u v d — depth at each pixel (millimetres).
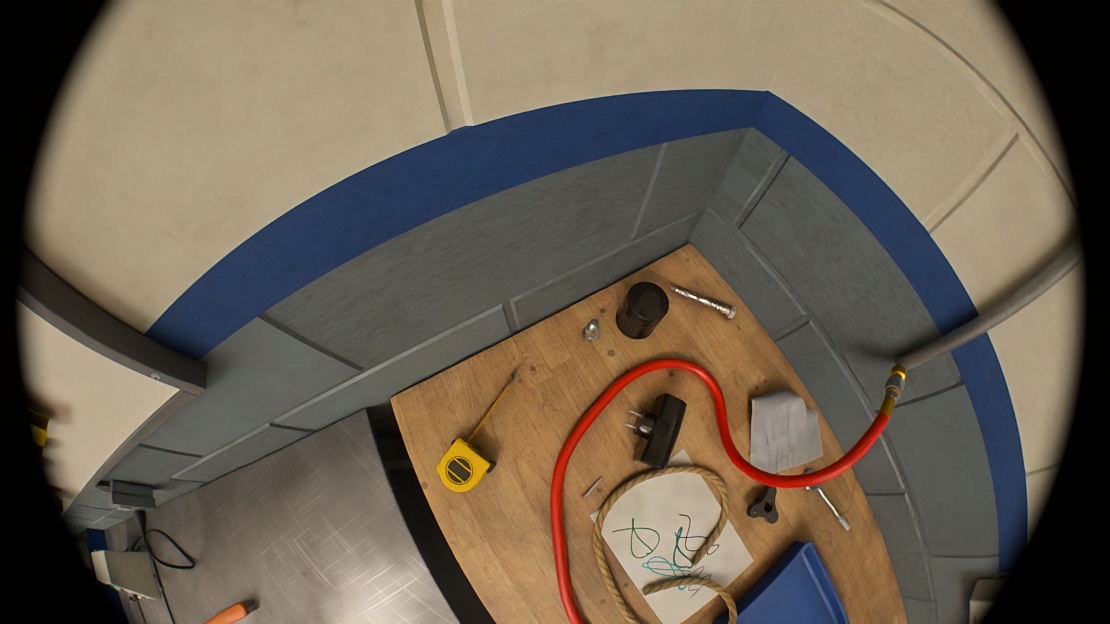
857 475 280
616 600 236
